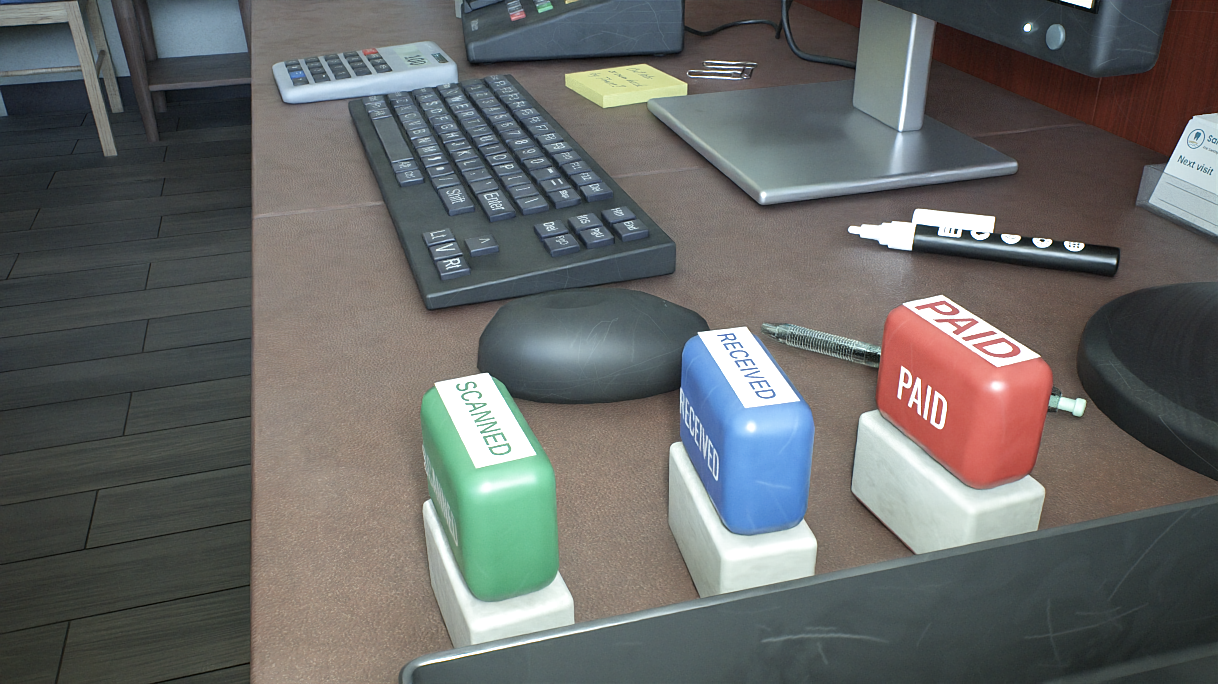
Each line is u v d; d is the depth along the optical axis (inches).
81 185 114.58
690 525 13.45
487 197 24.21
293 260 23.06
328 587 13.79
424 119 30.31
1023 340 19.45
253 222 25.12
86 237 101.71
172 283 92.32
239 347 81.87
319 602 13.54
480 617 11.24
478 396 11.83
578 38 37.77
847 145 27.95
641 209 23.27
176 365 79.50
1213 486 15.49
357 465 16.20
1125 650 12.13
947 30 37.26
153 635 54.63
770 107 31.16
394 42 41.51
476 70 37.51
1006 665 11.68
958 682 11.59
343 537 14.68
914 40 27.62
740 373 12.21
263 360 19.14
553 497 10.95
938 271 22.15
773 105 31.34
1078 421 17.04
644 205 25.72
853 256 22.88
